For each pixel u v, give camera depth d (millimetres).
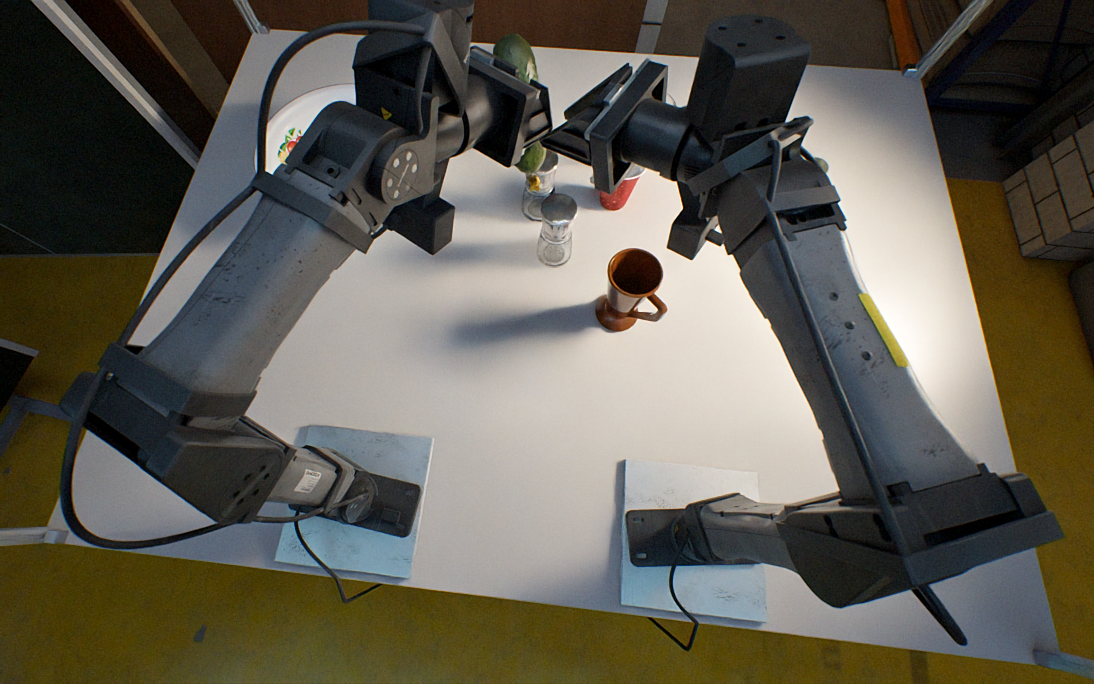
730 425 737
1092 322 1665
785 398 751
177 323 289
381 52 314
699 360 774
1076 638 1374
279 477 397
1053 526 245
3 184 1238
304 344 793
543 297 817
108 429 312
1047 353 1670
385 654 1383
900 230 853
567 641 1388
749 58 310
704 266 834
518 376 769
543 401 754
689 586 653
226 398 291
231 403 297
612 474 715
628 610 652
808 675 1352
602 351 782
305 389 767
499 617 1412
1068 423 1585
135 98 981
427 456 718
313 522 688
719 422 739
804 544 324
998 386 1632
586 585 664
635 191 890
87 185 1243
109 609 1433
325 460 529
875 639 637
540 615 1412
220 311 289
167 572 1466
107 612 1431
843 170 900
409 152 326
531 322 801
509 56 487
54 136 1080
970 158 1962
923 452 263
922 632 639
